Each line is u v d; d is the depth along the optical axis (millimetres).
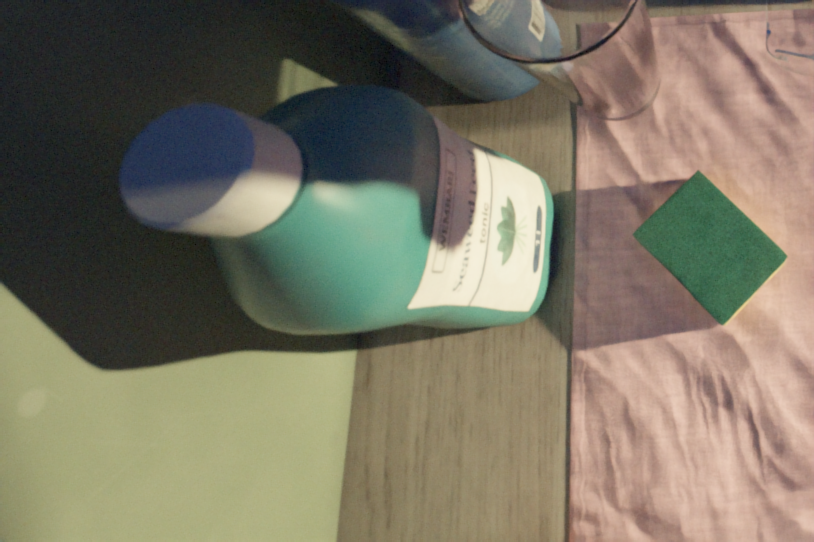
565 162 445
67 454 239
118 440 258
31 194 233
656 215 410
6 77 228
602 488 387
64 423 239
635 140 449
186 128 197
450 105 456
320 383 374
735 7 480
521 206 374
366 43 440
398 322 273
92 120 256
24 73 234
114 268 261
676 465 391
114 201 263
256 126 204
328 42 401
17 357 226
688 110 455
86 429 246
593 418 398
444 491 387
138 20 278
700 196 414
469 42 371
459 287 306
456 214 298
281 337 347
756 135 451
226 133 197
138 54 277
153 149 195
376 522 382
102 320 255
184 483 285
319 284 231
